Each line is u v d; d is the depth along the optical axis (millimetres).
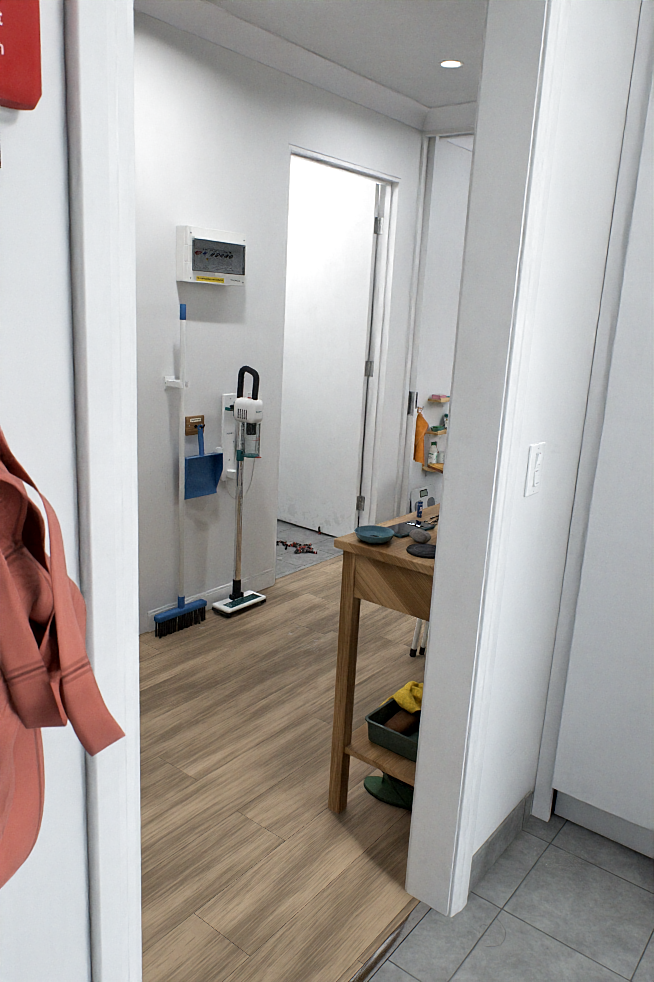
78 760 794
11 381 655
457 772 1663
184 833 1973
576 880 1882
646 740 1865
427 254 4221
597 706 1930
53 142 644
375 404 4280
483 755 1690
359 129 3639
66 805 792
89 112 646
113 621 773
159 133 2745
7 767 578
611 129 1637
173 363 3000
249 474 3481
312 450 4602
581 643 1930
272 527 3687
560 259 1551
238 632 3200
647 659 1831
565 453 1794
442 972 1598
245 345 3302
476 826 1793
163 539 3135
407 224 4114
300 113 3300
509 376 1446
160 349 2936
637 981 1601
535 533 1736
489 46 1364
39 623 621
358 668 2935
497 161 1389
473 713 1619
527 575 1746
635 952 1675
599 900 1821
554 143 1384
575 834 2051
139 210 2740
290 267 4494
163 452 3046
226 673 2839
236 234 3043
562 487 1822
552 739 2045
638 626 1832
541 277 1493
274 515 3681
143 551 3062
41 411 683
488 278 1436
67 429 708
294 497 4762
